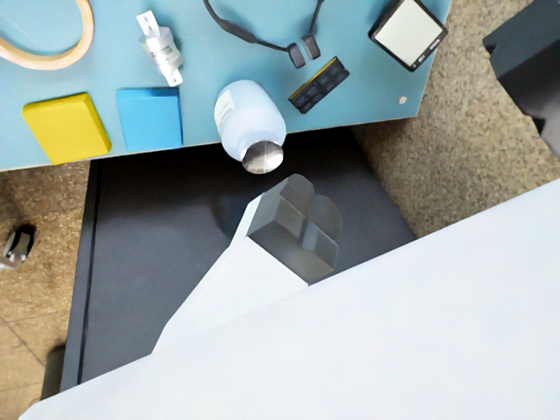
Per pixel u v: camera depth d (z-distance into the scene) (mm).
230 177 643
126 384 51
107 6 332
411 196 584
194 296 78
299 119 457
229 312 78
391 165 627
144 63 371
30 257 1504
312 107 447
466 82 435
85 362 417
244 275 80
